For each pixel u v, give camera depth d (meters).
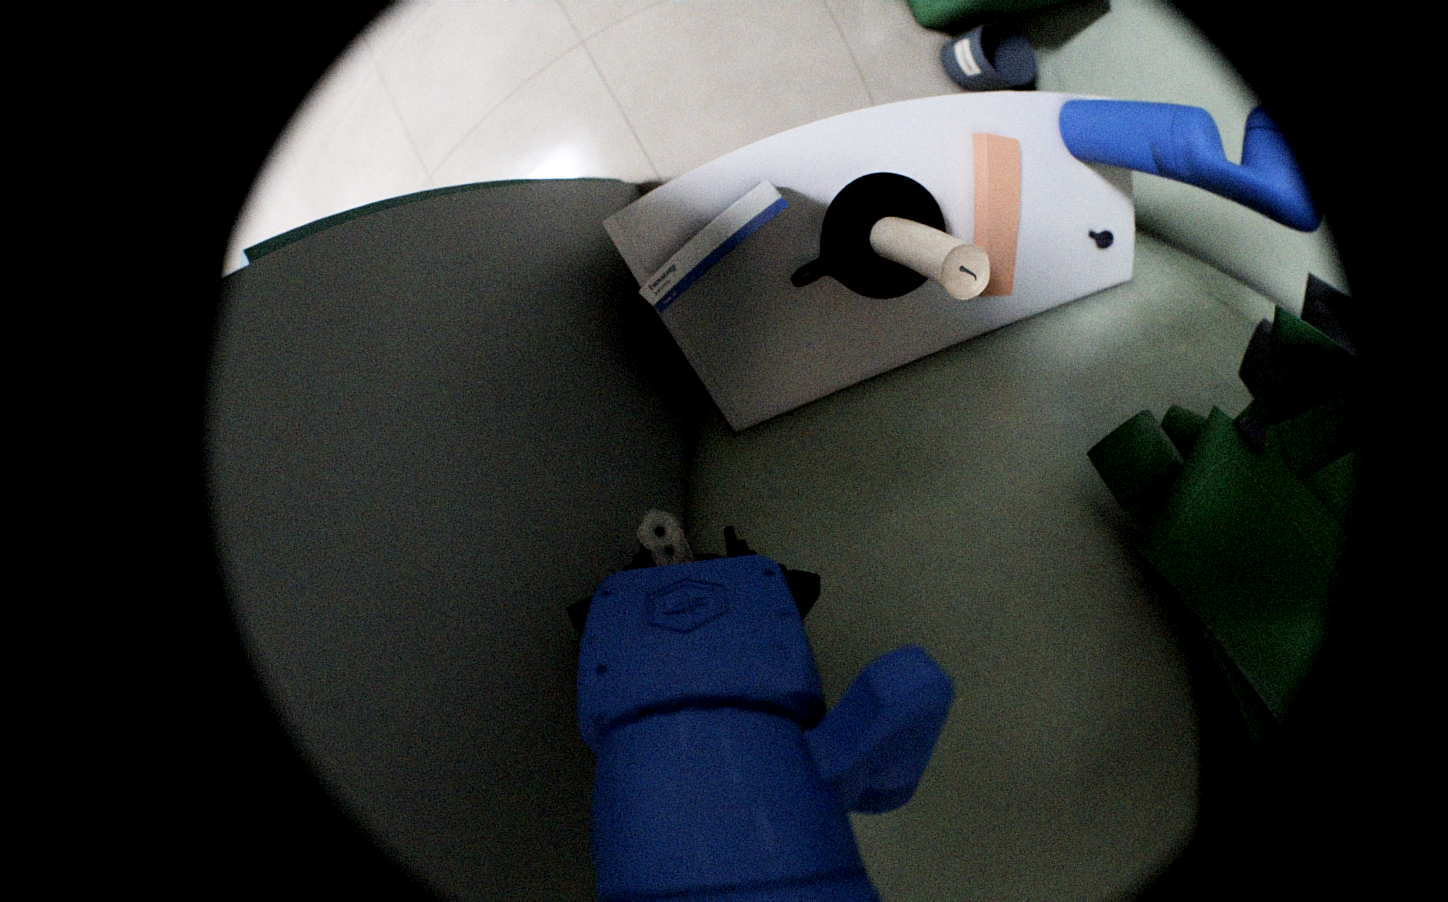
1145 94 0.205
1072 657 0.160
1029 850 0.075
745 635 0.121
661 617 0.132
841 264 0.327
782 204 0.252
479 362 0.189
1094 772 0.093
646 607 0.139
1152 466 0.132
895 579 0.267
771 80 0.571
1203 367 0.223
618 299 0.445
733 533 0.240
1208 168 0.082
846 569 0.292
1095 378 0.304
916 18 0.421
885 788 0.076
